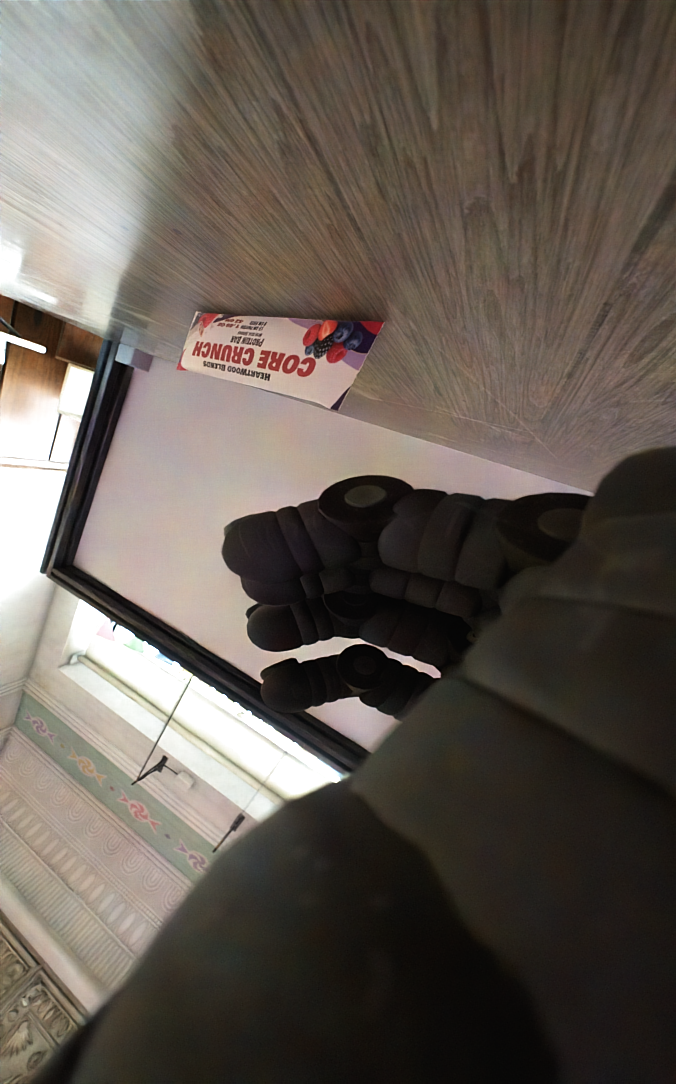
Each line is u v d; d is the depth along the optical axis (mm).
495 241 72
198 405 596
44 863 1809
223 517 608
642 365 99
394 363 177
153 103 67
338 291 119
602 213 58
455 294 96
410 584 61
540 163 53
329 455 518
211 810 1601
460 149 55
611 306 79
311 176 72
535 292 84
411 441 471
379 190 69
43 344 1166
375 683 75
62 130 85
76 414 1229
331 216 82
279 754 1535
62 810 1958
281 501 560
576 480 354
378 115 55
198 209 99
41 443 1337
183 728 1717
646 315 78
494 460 420
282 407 537
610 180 52
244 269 128
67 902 1712
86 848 1865
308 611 72
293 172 72
